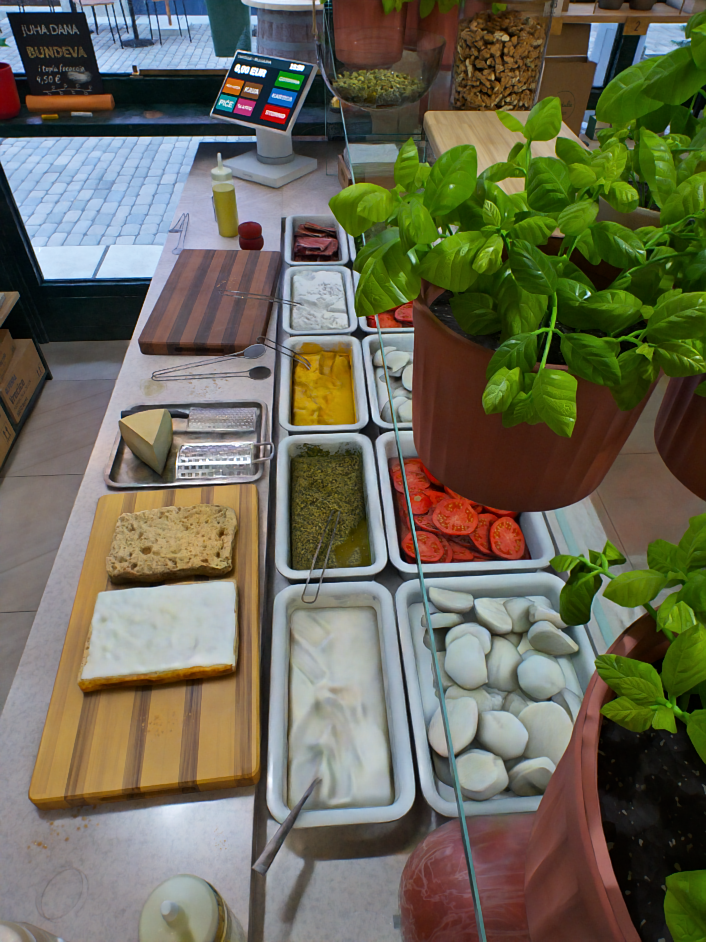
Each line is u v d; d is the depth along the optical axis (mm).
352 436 1141
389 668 818
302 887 693
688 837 174
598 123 2321
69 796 682
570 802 169
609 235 283
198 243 1734
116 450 1106
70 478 2313
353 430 1159
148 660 769
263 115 1933
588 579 196
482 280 295
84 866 664
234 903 643
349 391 1294
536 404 243
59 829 689
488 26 952
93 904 640
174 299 1446
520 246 263
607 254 287
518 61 954
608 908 141
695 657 142
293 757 760
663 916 160
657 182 330
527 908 231
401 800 701
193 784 696
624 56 2252
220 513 936
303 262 1626
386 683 817
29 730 766
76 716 745
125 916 633
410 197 344
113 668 763
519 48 940
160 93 2236
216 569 879
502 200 295
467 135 870
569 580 203
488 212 276
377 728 782
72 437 2475
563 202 294
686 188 309
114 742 723
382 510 1096
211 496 1003
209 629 802
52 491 2265
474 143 846
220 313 1405
